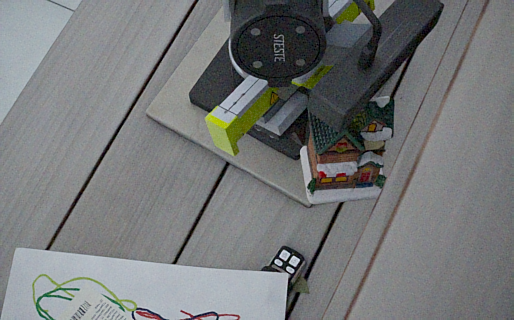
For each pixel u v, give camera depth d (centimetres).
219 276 85.9
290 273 84.9
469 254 16.8
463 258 16.8
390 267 16.7
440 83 51.8
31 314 85.2
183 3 99.4
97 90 95.2
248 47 53.2
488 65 18.4
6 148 92.8
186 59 95.1
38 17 200.6
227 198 89.7
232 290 85.1
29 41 198.0
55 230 89.0
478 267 16.7
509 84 18.2
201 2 99.4
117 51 97.1
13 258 87.6
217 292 85.3
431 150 17.7
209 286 85.7
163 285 86.1
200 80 92.3
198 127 91.7
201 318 84.6
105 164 91.6
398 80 94.8
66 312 85.2
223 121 61.2
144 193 90.2
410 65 95.2
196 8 99.0
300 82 62.6
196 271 86.4
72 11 200.9
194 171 91.0
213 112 61.9
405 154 50.0
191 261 87.1
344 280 47.2
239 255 87.2
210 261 87.0
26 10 201.5
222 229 88.3
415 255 16.8
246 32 52.2
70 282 86.5
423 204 17.2
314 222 88.3
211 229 88.4
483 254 16.8
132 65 96.3
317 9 53.1
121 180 90.8
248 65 54.4
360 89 55.3
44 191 90.6
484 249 16.8
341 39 58.8
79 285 86.3
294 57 54.0
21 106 94.8
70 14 200.6
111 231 88.6
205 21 98.3
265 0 50.8
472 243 16.9
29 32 199.0
